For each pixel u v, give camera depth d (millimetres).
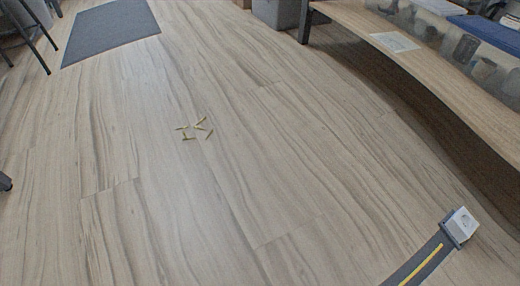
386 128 789
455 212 566
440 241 525
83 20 1416
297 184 649
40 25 994
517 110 562
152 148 710
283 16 1142
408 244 536
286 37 1157
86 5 1669
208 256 524
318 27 1258
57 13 1479
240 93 872
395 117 827
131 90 881
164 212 586
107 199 596
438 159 710
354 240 551
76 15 1520
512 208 585
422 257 503
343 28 1278
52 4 1419
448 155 722
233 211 597
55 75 978
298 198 623
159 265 502
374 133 772
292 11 1141
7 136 722
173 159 688
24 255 469
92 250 504
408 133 779
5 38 1331
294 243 549
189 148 714
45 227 522
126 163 672
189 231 559
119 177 642
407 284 464
